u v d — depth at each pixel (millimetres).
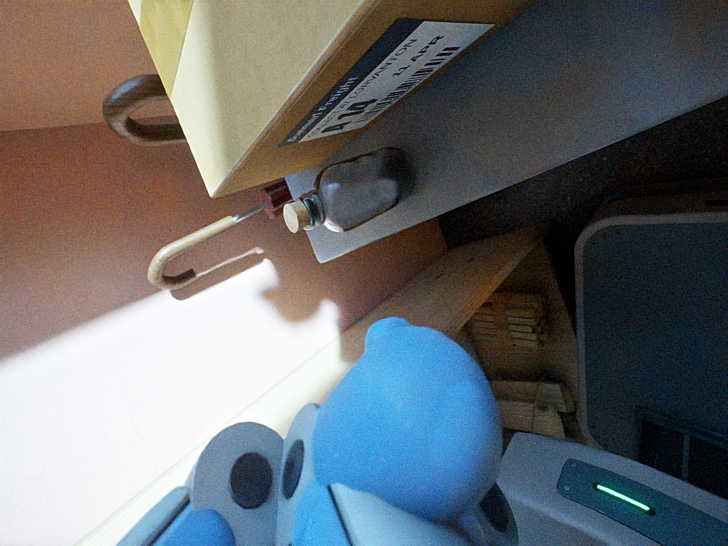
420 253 1050
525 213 909
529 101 164
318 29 107
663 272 547
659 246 539
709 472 538
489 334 947
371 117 212
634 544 241
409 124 219
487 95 177
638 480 274
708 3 119
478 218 1018
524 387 944
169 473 537
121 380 542
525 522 302
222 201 687
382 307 843
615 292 604
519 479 313
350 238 311
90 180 559
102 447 517
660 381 605
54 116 523
